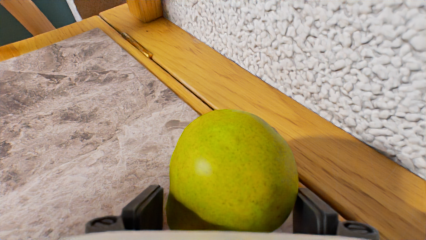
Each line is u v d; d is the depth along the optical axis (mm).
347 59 173
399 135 174
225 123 119
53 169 185
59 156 192
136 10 320
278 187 110
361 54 164
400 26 141
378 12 145
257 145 112
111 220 98
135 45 289
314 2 170
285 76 225
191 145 117
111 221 97
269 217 111
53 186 177
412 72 148
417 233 155
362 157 188
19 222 162
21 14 338
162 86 240
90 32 306
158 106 223
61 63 268
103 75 253
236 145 110
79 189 174
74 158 191
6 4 329
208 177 107
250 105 225
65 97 234
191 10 283
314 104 216
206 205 110
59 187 176
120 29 317
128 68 260
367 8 148
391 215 161
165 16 336
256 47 233
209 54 278
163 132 204
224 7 239
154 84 242
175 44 292
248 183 105
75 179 179
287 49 207
